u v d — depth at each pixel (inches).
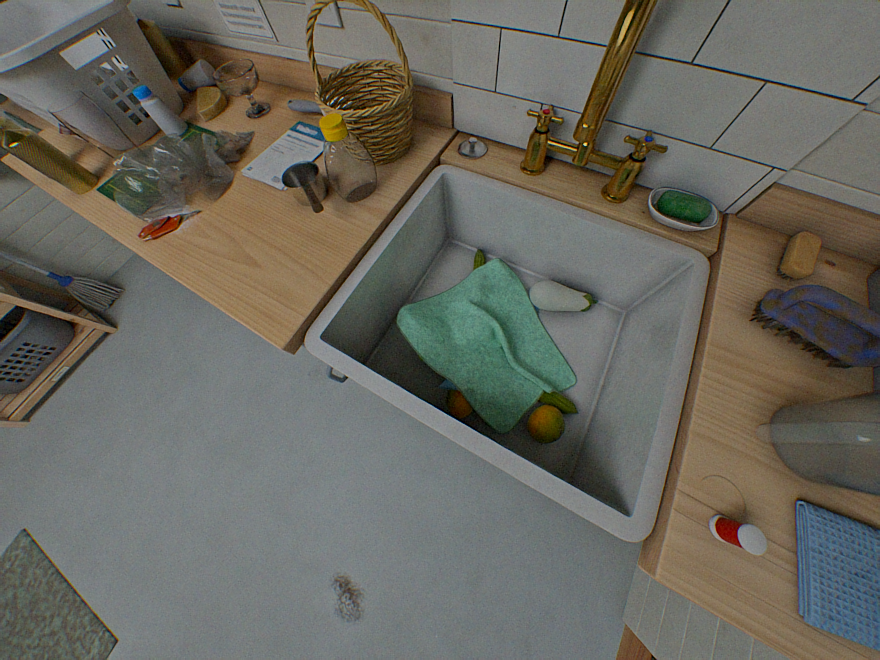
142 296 64.49
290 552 42.24
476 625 37.41
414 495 44.52
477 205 25.39
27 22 26.58
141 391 54.66
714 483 12.96
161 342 58.99
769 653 21.17
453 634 37.17
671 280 20.96
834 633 10.18
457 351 24.57
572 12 14.97
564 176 22.31
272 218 22.03
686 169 18.64
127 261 69.53
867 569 10.79
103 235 63.33
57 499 47.15
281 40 26.51
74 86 21.98
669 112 16.55
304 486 45.98
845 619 10.21
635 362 20.57
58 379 55.10
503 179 22.88
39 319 51.41
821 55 11.83
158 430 51.23
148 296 64.36
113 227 23.14
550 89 18.80
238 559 42.19
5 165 47.05
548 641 36.20
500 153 23.89
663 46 14.31
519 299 27.48
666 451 14.35
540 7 15.45
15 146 20.84
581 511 13.57
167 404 53.21
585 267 25.01
